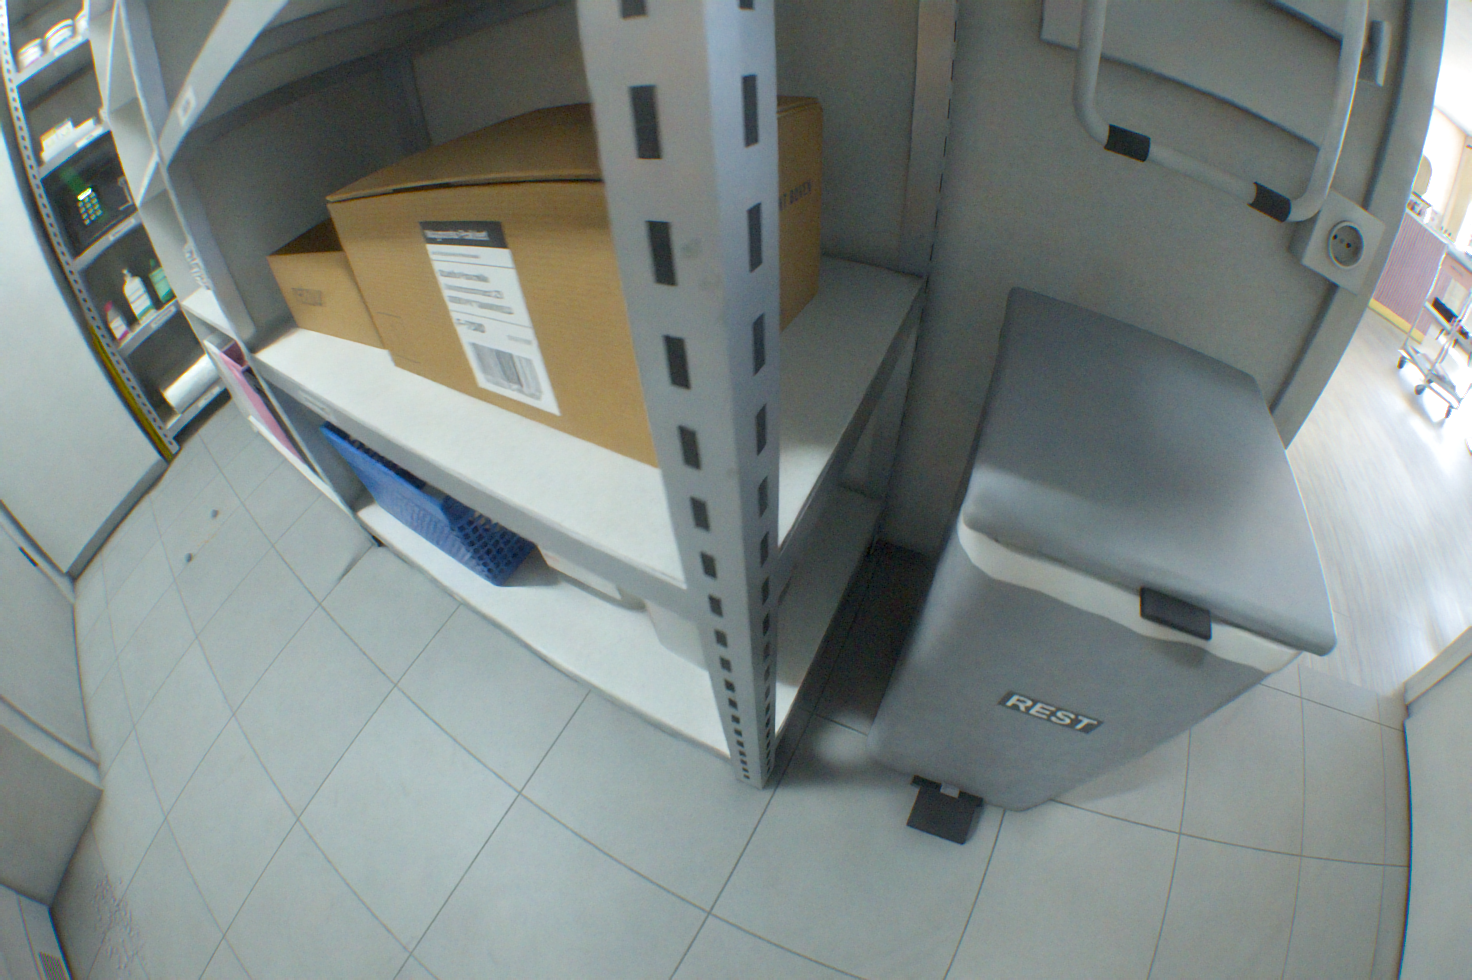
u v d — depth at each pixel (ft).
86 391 2.514
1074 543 0.800
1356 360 4.525
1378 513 2.613
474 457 1.212
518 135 1.115
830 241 1.876
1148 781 1.801
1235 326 1.253
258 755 1.939
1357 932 0.760
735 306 0.495
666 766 2.105
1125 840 1.642
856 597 2.655
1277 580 0.684
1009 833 1.780
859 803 1.955
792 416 1.255
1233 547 0.749
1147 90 0.972
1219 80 0.782
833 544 2.487
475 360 1.239
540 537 1.150
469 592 2.360
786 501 1.075
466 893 1.656
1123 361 1.166
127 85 1.245
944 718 1.471
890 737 1.781
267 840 1.623
